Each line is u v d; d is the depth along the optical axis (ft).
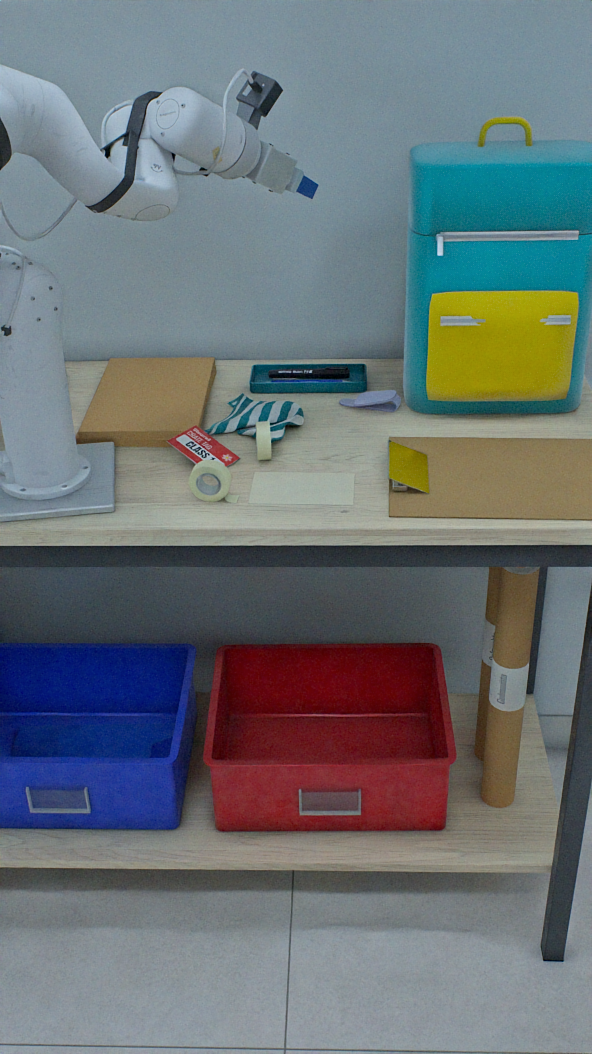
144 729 7.024
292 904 6.683
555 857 5.933
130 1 5.341
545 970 6.254
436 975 6.243
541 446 5.304
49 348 4.664
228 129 4.425
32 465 4.890
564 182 4.996
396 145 5.654
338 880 6.824
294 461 5.254
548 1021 5.987
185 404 5.613
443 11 5.319
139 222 5.907
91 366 6.251
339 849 6.190
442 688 6.482
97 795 6.199
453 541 4.759
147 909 6.672
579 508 4.816
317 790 6.121
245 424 5.500
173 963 6.349
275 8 5.336
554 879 5.963
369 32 5.379
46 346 4.646
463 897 6.694
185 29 5.399
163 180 4.399
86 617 7.305
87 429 5.401
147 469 5.221
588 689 5.248
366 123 5.602
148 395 5.713
